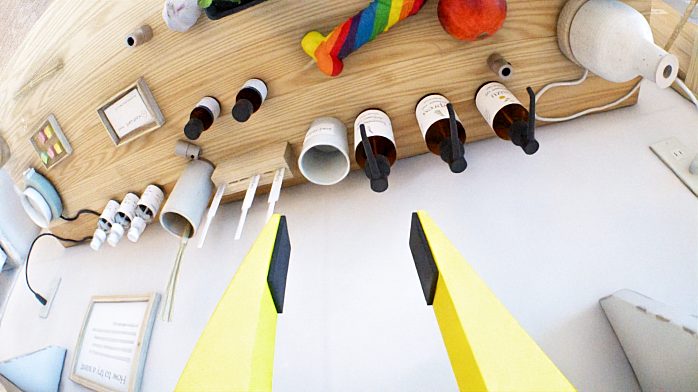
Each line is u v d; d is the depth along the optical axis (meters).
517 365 0.061
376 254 0.353
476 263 0.322
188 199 0.339
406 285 0.316
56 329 0.256
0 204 0.346
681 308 0.220
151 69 0.304
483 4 0.281
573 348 0.229
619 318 0.217
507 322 0.073
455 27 0.306
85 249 0.434
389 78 0.392
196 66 0.323
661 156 0.377
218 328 0.059
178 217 0.358
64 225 0.404
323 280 0.335
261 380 0.057
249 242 0.396
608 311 0.235
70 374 0.186
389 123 0.401
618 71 0.313
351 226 0.393
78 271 0.380
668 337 0.150
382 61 0.376
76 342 0.247
